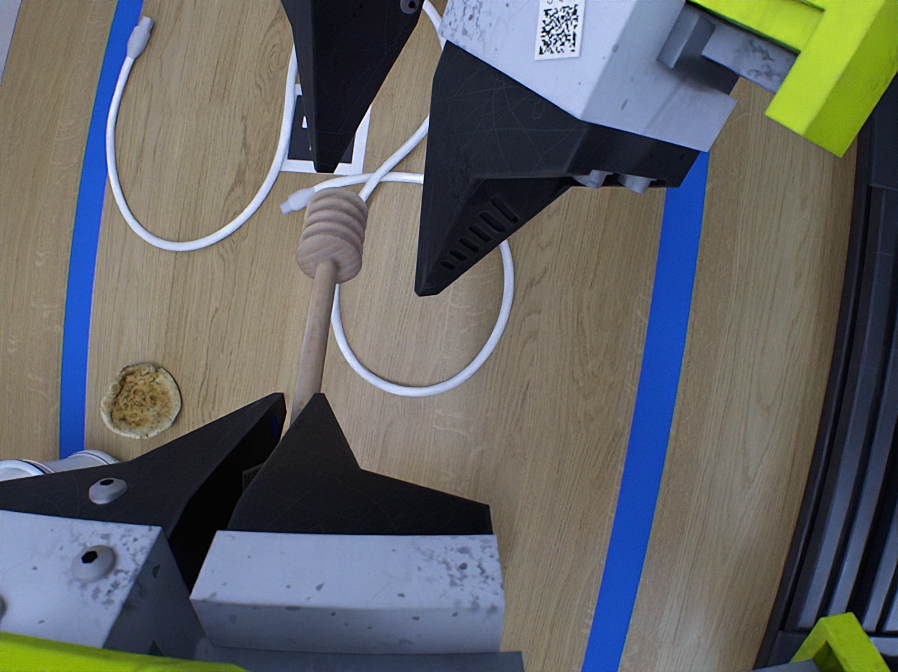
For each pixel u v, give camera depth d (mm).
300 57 147
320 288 150
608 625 398
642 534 393
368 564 63
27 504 69
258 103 397
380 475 85
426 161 107
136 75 403
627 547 394
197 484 78
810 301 377
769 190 375
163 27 399
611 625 398
